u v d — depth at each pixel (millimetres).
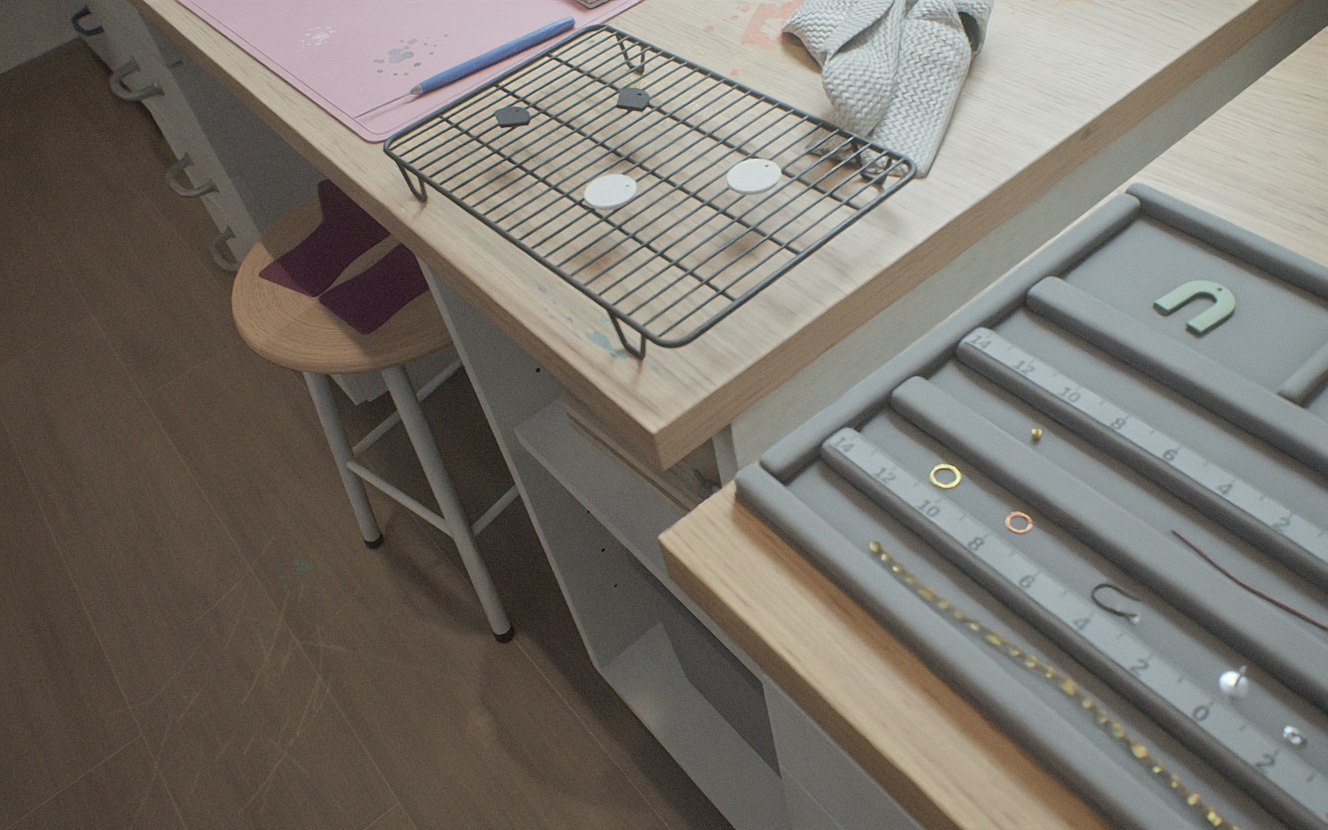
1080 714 304
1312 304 396
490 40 655
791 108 512
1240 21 551
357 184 572
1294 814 269
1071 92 520
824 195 461
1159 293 413
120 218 2056
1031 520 351
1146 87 521
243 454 1545
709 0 648
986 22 537
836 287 452
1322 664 293
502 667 1229
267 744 1211
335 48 682
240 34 722
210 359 1709
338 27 703
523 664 1227
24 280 1964
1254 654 303
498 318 497
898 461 377
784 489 366
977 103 527
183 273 1890
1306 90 492
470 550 1154
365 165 582
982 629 327
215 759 1208
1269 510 329
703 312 455
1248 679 303
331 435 1223
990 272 525
